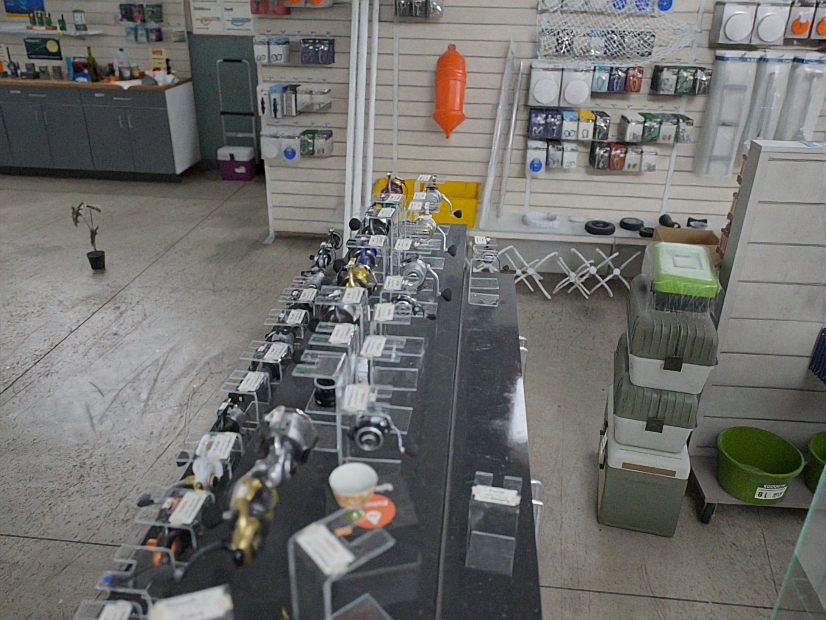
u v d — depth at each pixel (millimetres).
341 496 1005
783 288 2374
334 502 1075
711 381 2549
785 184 2216
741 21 4029
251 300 4199
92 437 2947
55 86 6091
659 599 2235
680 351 2208
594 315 4103
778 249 2314
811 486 2521
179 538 1191
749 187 2241
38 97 6174
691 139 4573
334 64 4597
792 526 2546
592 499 2657
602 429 2848
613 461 2398
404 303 1594
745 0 4012
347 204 4368
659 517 2453
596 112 4461
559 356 3652
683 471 2344
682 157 4631
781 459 2555
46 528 2465
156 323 3903
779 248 2312
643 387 2319
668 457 2369
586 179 4762
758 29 4047
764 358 2498
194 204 5887
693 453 2697
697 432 2652
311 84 4669
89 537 2430
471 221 4548
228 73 6497
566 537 2474
